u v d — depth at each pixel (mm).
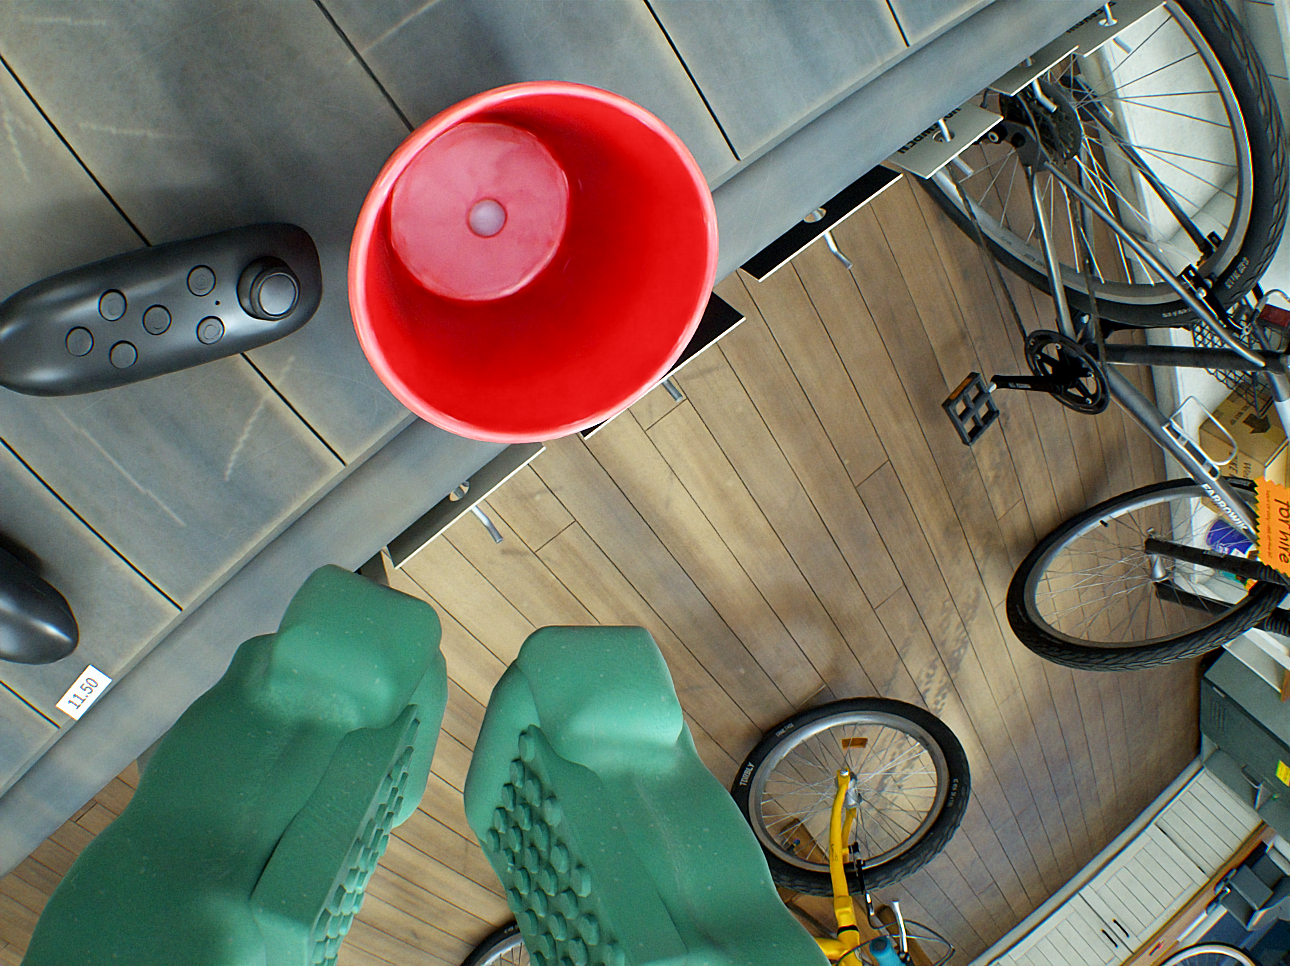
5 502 288
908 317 1551
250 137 275
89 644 329
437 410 249
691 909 74
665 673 91
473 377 280
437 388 260
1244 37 683
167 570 331
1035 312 1676
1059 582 2132
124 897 53
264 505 338
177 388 303
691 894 76
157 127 259
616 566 1542
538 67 305
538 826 81
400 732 80
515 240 324
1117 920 3032
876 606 1862
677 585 1614
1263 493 1144
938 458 1738
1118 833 3337
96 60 238
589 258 317
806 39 338
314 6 263
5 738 327
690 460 1503
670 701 88
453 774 1615
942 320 1587
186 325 262
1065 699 2447
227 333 273
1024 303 1653
